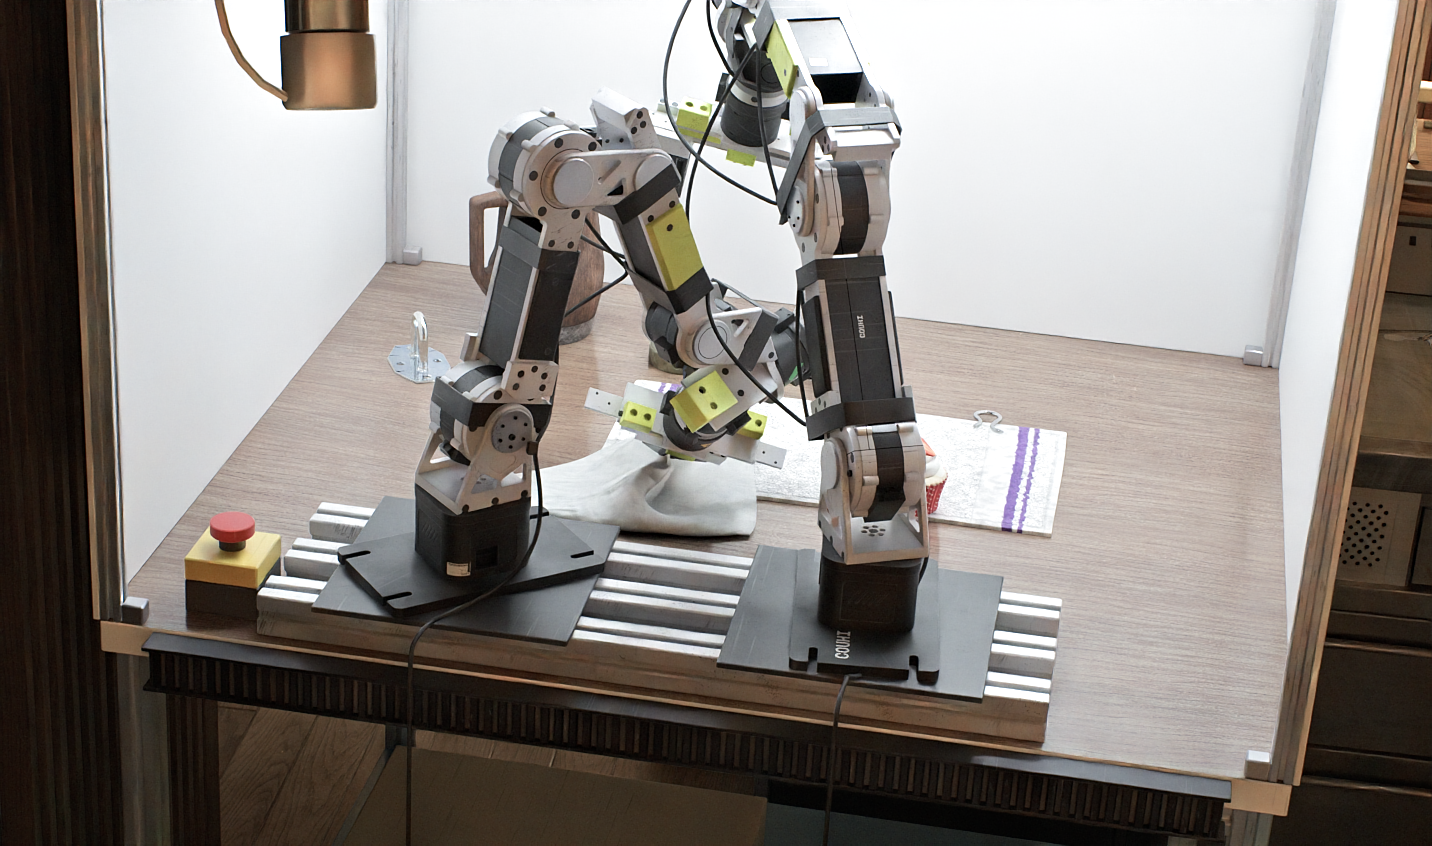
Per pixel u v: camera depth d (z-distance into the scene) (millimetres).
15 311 2341
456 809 2999
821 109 2351
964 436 2889
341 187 3025
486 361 2415
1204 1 2977
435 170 3213
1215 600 2595
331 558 2481
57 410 2462
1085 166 3076
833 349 2376
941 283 3163
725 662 2339
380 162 3172
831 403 2358
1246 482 2836
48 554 2482
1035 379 3047
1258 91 3008
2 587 2413
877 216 2375
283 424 2827
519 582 2428
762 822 3038
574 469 2767
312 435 2807
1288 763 2293
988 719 2339
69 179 2425
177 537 2587
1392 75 2041
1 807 2511
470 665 2402
